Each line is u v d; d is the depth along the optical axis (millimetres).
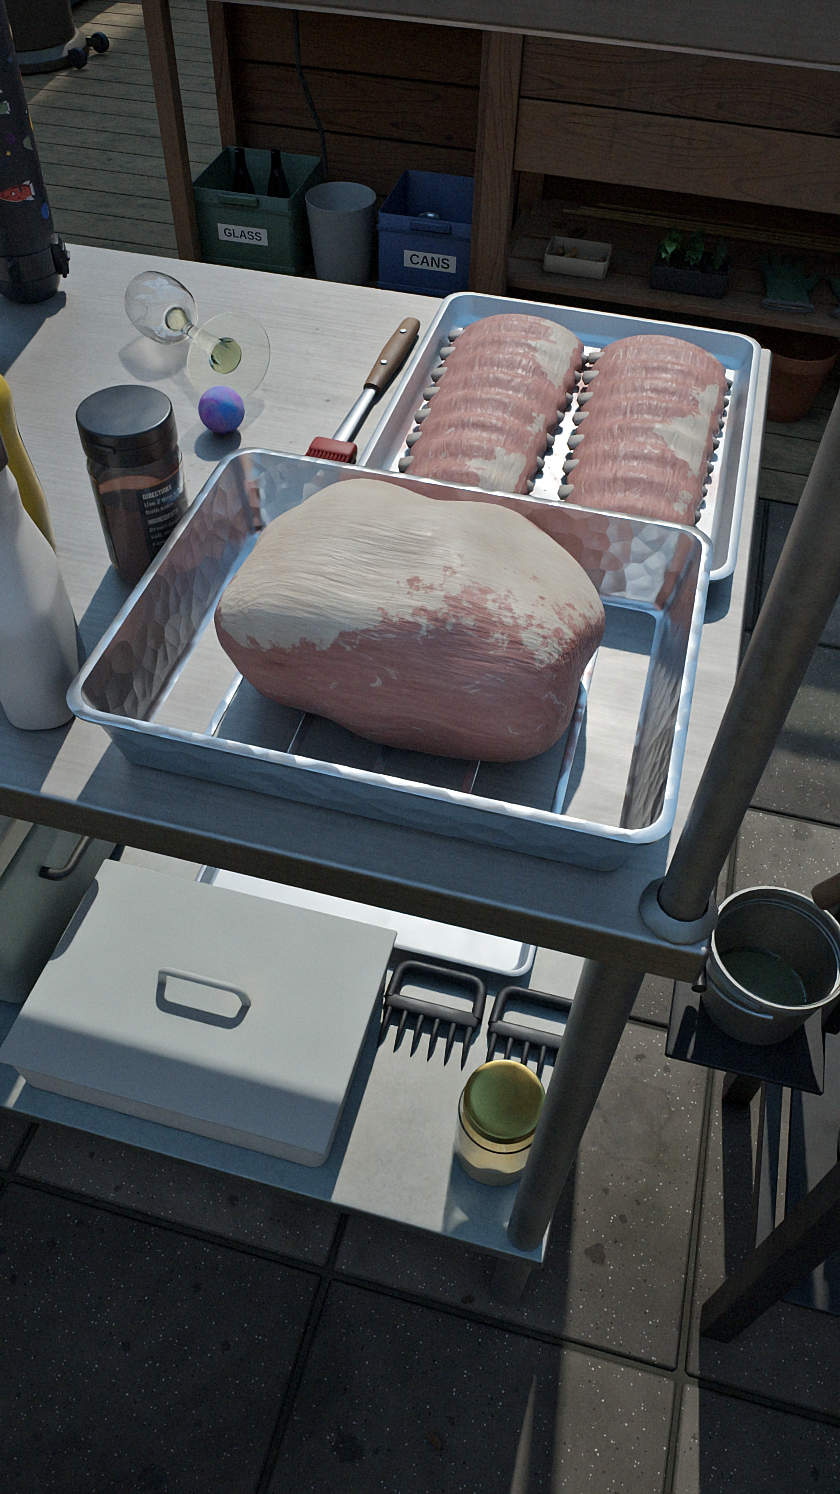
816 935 947
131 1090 1097
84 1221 1320
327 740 642
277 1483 1149
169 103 2409
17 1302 1258
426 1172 1130
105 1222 1319
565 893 577
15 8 3714
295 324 957
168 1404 1195
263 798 613
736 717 442
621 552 706
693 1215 1344
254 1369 1220
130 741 596
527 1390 1212
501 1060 1073
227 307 975
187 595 684
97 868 1330
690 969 567
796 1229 960
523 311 952
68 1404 1192
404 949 1278
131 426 640
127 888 1253
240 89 2717
